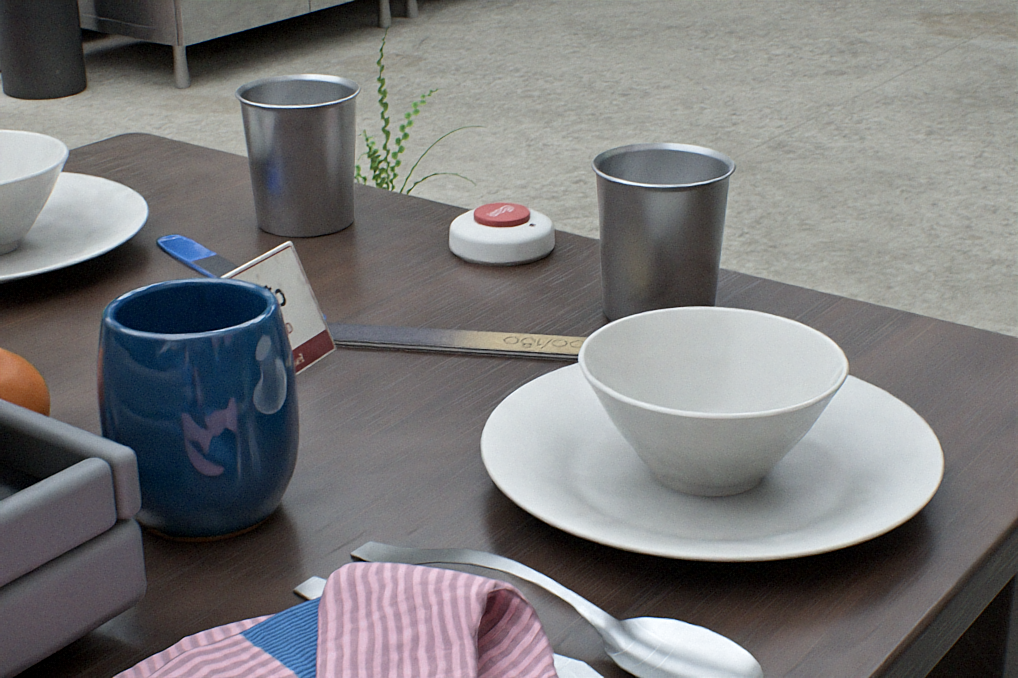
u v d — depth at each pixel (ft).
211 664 2.004
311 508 2.420
